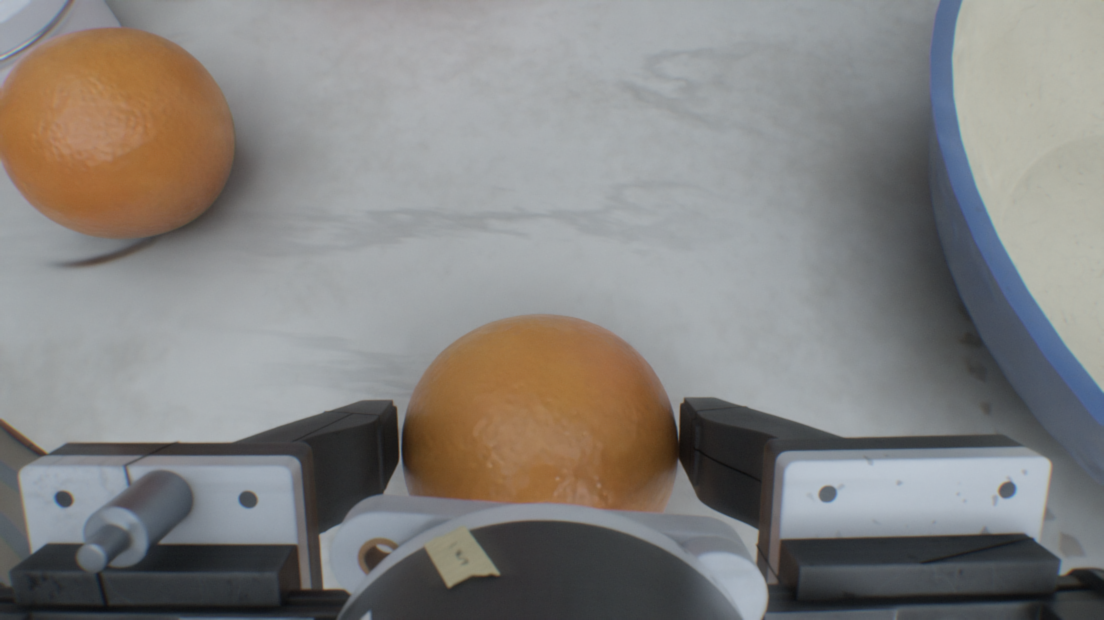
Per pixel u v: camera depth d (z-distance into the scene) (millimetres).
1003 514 105
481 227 257
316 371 232
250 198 261
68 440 221
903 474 103
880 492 104
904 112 282
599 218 259
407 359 234
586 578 64
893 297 245
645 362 177
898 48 297
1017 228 244
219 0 307
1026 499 104
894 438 112
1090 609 94
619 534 75
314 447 145
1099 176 254
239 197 262
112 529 88
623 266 250
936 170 183
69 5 253
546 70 290
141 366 232
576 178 266
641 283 247
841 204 262
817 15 305
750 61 293
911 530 105
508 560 67
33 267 248
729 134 276
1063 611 94
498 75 288
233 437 222
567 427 152
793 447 108
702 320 241
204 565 98
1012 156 249
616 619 59
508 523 75
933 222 259
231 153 237
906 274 249
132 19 302
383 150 271
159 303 242
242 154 270
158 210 218
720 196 263
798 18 304
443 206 260
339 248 252
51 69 195
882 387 231
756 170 268
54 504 102
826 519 104
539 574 64
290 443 111
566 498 150
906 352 236
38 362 233
